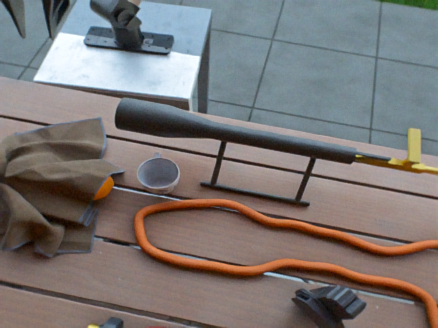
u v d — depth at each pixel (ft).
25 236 1.697
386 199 1.967
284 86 6.249
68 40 2.740
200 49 2.762
